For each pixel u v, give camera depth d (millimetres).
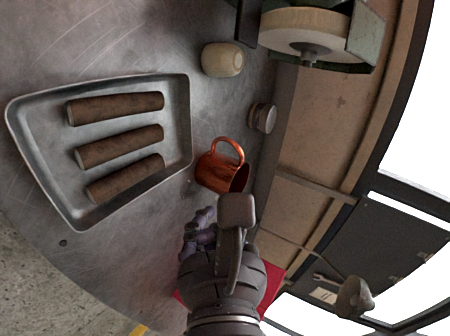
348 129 519
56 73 92
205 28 213
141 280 288
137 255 261
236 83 350
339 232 608
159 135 197
